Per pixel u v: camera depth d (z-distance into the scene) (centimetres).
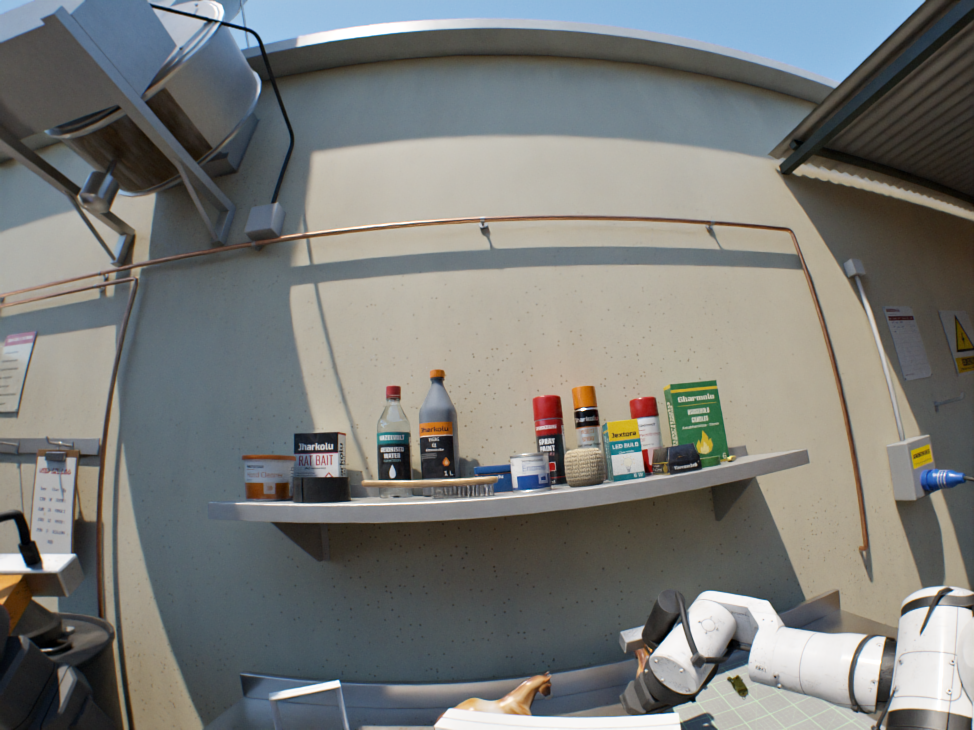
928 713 14.9
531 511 60.2
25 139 77.4
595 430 82.9
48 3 28.8
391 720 54.2
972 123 91.0
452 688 62.2
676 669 32.5
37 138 80.3
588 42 126.3
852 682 22.0
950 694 14.9
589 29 122.7
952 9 50.2
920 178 130.5
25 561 12.1
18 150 41.1
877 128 105.3
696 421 86.1
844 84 87.8
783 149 124.2
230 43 70.3
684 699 37.3
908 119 97.2
